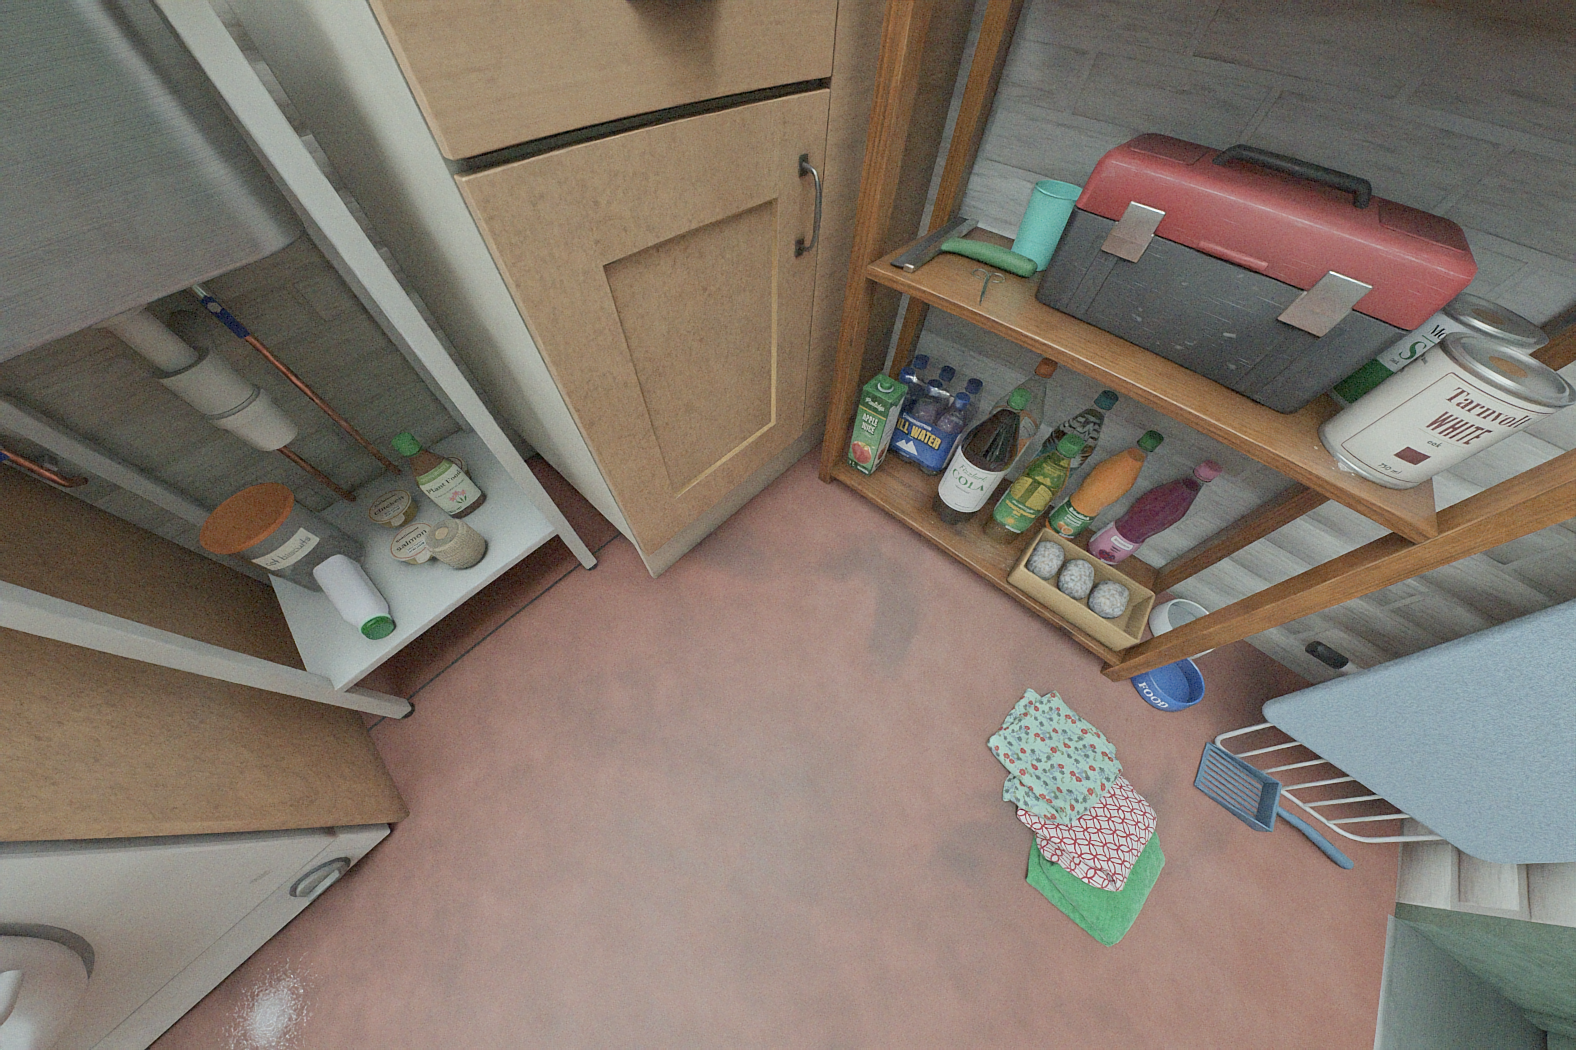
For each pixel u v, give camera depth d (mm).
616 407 502
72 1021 362
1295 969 549
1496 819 469
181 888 388
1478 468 468
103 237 255
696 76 341
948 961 567
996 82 549
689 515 776
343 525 743
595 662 796
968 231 662
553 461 811
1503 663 400
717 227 461
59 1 194
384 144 330
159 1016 452
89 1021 377
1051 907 600
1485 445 325
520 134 281
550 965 555
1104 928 555
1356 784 684
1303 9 364
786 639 829
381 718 727
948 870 628
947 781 697
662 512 706
